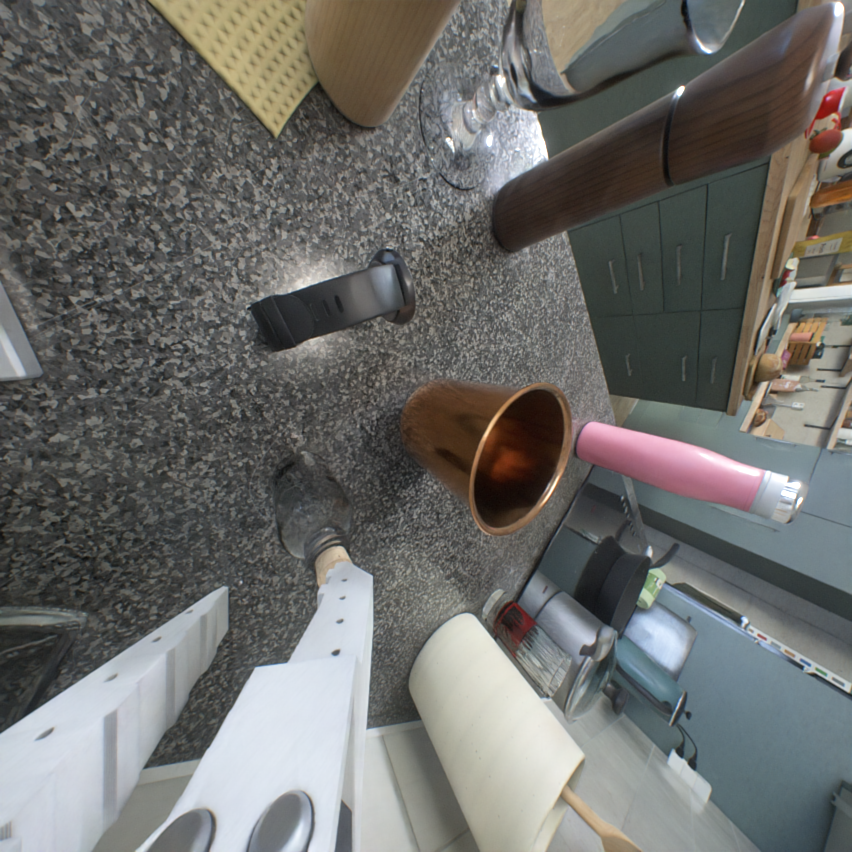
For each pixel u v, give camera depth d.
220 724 0.202
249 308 0.120
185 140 0.123
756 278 1.064
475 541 0.338
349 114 0.149
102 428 0.130
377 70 0.125
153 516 0.149
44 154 0.103
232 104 0.128
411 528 0.267
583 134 1.058
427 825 0.266
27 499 0.122
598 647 0.353
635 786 0.628
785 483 0.272
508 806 0.214
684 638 0.990
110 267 0.119
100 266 0.118
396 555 0.264
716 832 0.711
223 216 0.136
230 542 0.175
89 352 0.122
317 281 0.167
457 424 0.145
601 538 0.624
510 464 0.202
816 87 0.107
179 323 0.136
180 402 0.144
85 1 0.101
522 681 0.293
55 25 0.098
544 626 0.488
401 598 0.284
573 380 0.381
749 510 0.291
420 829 0.259
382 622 0.276
